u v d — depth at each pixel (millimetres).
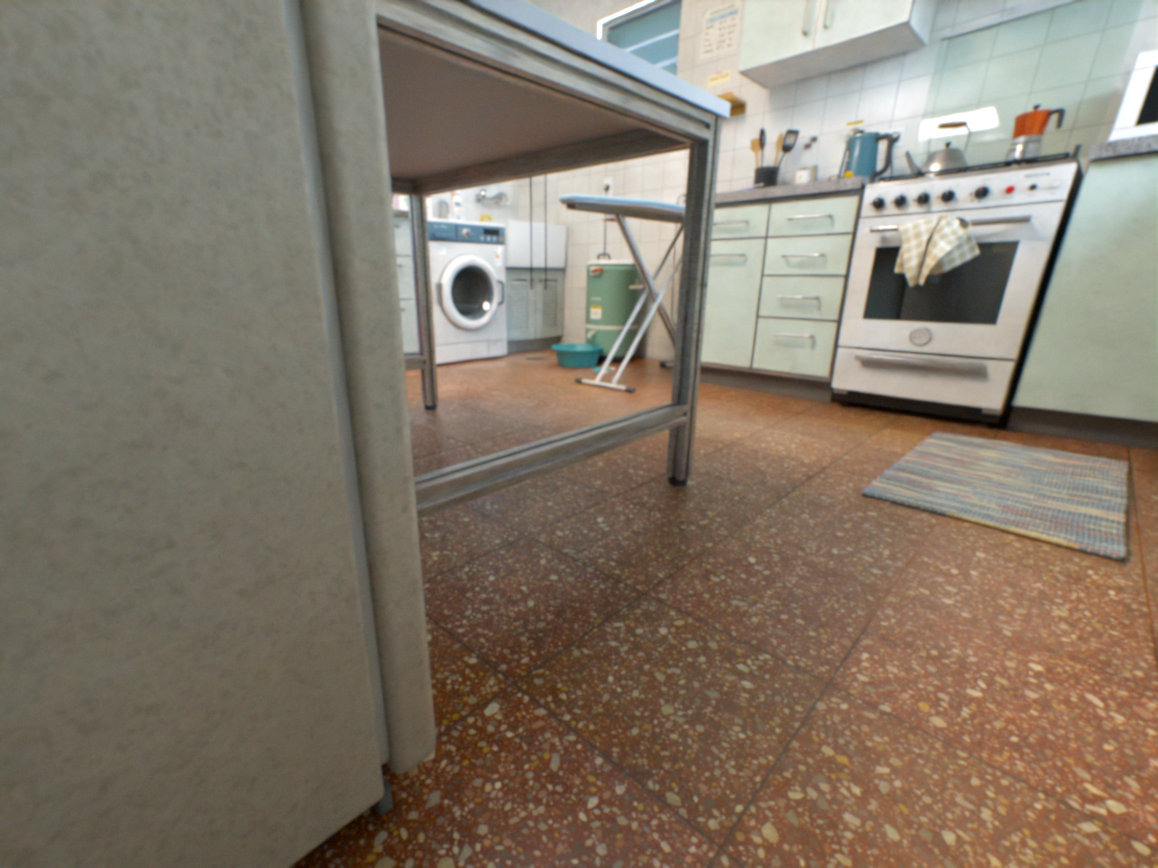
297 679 422
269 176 333
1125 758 622
